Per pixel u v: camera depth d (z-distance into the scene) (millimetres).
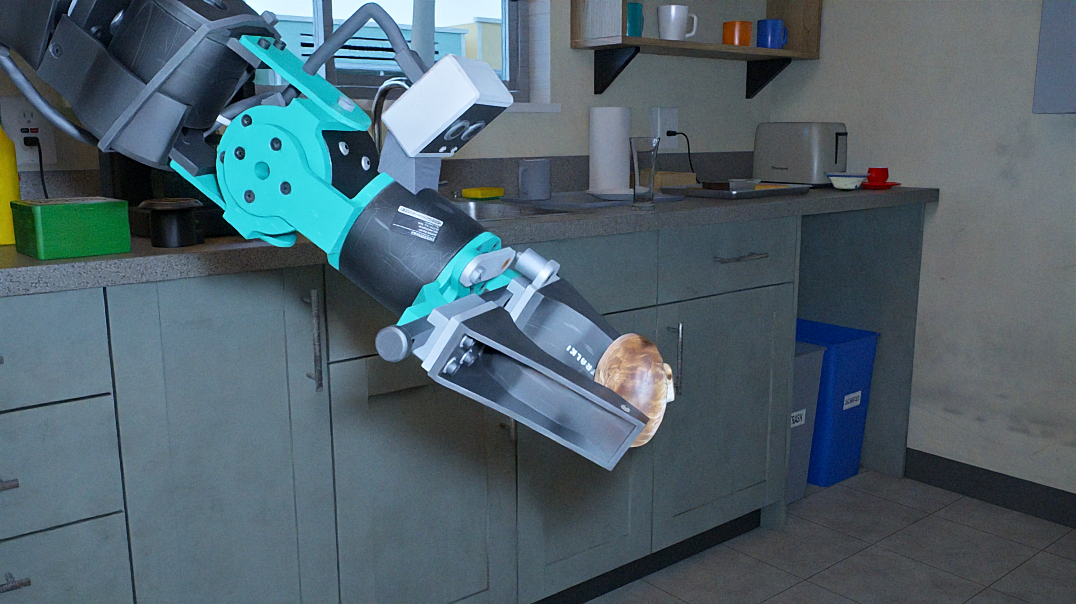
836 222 2961
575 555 2007
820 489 2822
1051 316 2516
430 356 356
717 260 2145
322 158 397
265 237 431
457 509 1788
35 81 1725
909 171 2778
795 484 2711
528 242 1741
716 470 2295
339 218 392
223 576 1498
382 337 330
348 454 1605
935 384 2800
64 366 1290
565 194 2398
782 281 2341
